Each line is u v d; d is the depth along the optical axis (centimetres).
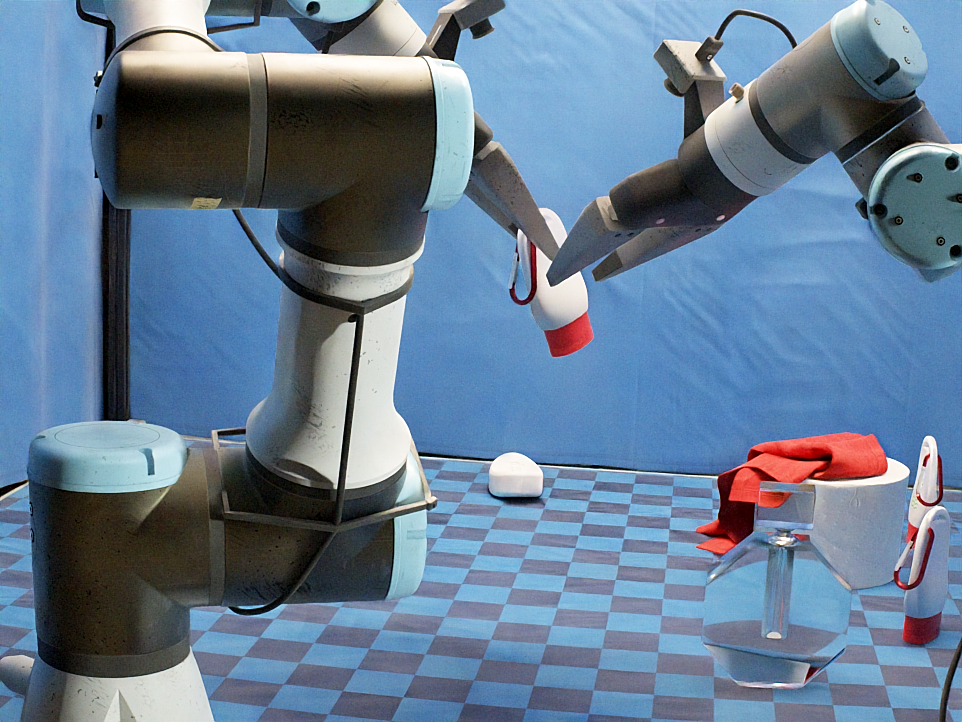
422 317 165.4
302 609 114.5
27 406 147.2
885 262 155.9
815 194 156.2
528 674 103.0
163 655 79.7
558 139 159.1
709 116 92.0
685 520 143.5
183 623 81.1
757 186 90.6
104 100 66.0
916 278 155.9
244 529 78.9
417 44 97.6
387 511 79.9
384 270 72.1
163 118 65.4
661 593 121.4
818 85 83.9
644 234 102.7
